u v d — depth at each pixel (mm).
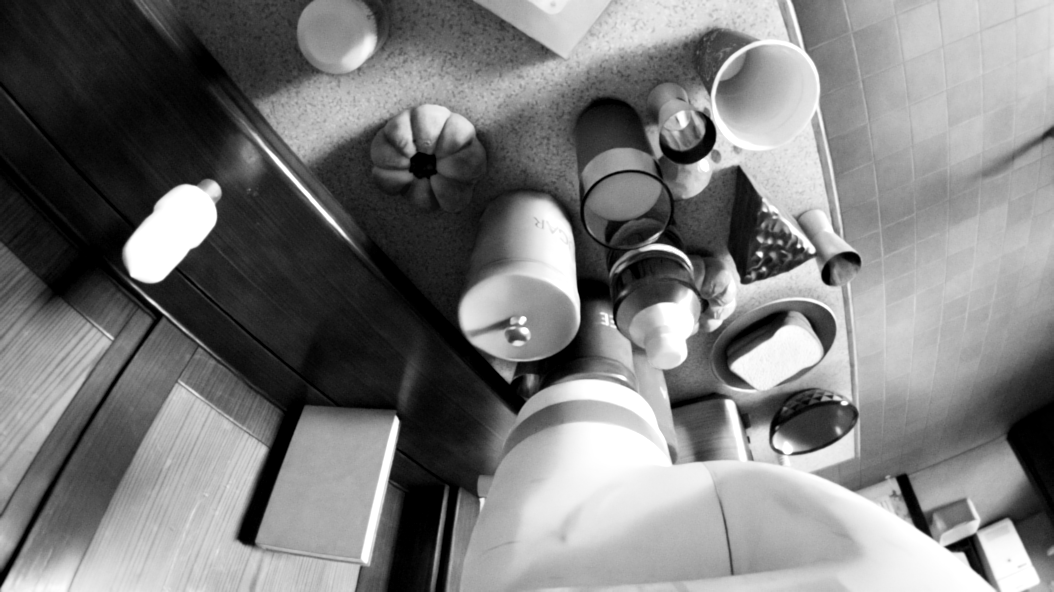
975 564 4097
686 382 669
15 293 329
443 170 420
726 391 684
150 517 370
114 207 373
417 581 585
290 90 402
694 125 379
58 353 356
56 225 378
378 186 442
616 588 67
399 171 427
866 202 1469
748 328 586
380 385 527
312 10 305
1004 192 1386
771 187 460
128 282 428
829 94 1237
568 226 464
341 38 318
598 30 370
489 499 153
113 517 337
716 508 123
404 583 592
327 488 477
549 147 443
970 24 1031
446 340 479
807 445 699
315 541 431
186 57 286
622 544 116
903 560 57
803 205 472
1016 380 2173
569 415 184
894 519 79
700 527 119
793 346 563
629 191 354
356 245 405
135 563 337
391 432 542
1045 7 941
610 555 113
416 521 662
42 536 270
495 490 155
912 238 1555
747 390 651
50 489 304
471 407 548
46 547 269
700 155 363
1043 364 2080
